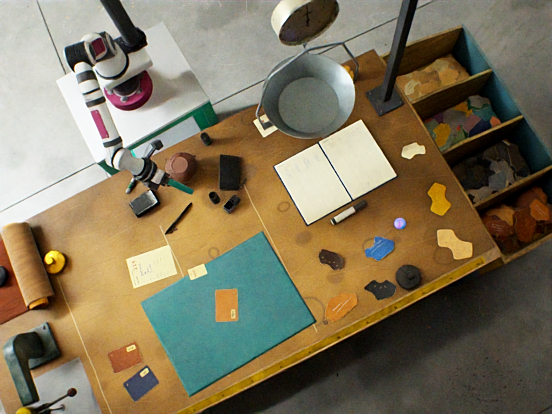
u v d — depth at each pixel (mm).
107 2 1508
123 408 1644
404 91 2130
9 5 3050
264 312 1686
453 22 2836
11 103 2891
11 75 2934
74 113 1909
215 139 1834
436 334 2466
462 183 2020
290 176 1778
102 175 2754
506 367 2410
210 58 2873
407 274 1635
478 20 2830
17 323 1727
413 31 2837
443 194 1738
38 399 1507
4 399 1671
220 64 2860
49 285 1715
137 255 1756
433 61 2241
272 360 1652
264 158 1807
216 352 1667
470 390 2398
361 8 2889
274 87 1573
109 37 1615
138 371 1667
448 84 2147
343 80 1550
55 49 2955
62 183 2758
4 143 2836
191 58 2880
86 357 1688
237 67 2850
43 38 2977
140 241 1766
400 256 1702
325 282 1698
